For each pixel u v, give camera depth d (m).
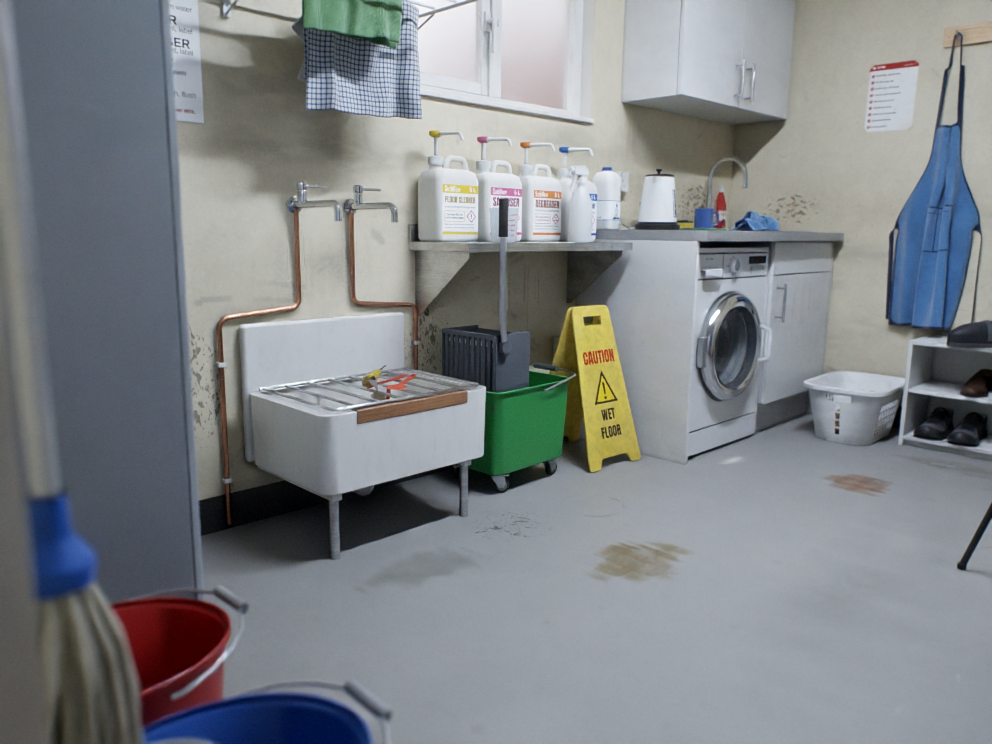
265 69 2.245
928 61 3.412
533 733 1.409
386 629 1.770
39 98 1.187
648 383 3.135
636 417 3.196
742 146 4.071
